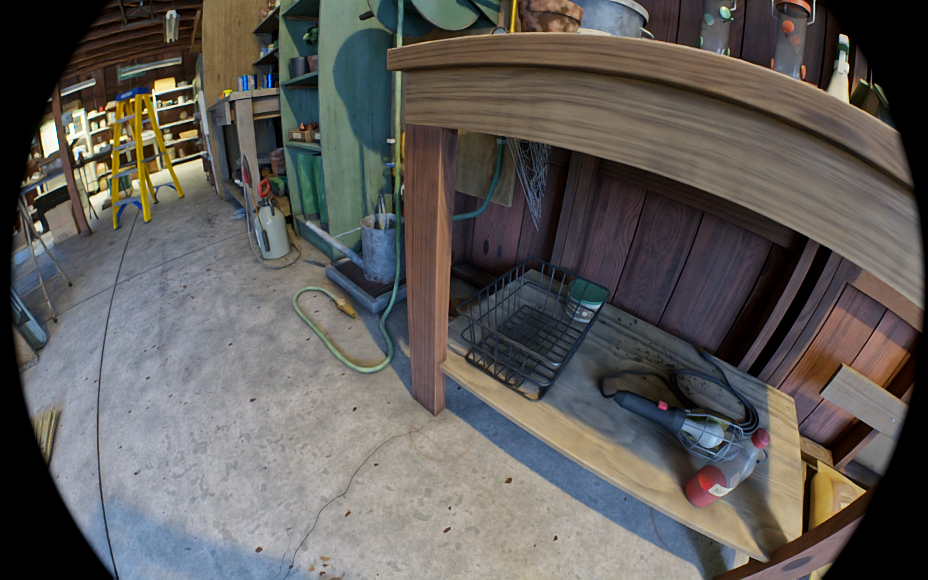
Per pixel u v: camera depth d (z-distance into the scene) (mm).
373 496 587
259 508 501
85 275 1113
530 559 488
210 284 1200
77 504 272
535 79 305
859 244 137
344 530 508
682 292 852
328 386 838
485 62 310
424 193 498
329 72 975
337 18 873
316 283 1284
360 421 755
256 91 1185
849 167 127
